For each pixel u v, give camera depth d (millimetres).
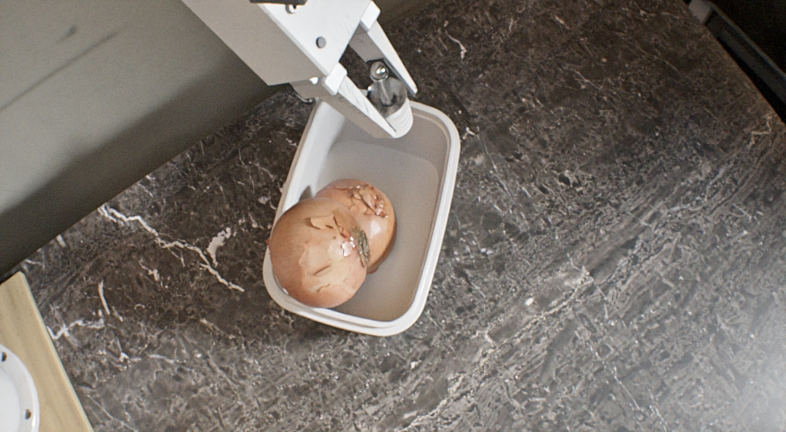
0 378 511
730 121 657
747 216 618
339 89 392
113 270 596
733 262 601
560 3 706
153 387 559
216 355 571
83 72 677
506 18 697
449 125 573
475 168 634
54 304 584
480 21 695
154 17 684
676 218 617
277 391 560
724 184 631
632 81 672
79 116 725
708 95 668
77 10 607
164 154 890
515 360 570
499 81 669
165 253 603
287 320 582
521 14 699
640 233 612
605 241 609
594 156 640
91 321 579
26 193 762
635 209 621
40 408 538
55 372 550
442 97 661
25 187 753
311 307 504
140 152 852
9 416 507
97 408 551
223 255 603
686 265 600
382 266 600
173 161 636
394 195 624
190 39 747
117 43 678
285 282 487
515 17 697
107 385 559
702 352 570
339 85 388
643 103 662
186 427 548
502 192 626
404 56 678
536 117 654
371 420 552
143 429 546
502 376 566
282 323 581
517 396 559
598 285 594
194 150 640
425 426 551
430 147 616
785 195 627
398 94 428
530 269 600
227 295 590
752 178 634
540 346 575
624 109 659
